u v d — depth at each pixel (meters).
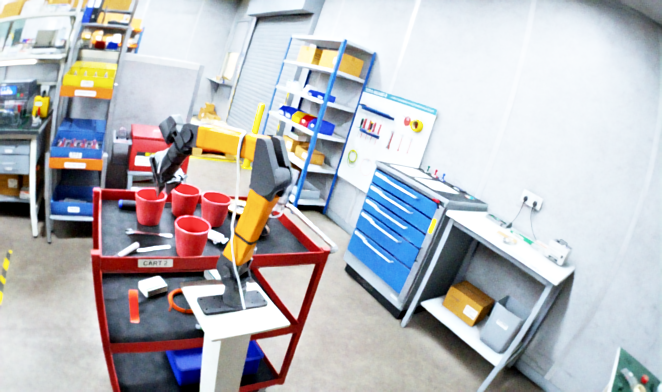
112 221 0.959
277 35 5.187
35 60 1.541
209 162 4.544
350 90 3.796
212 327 0.796
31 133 1.451
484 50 2.474
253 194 0.776
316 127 3.474
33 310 1.223
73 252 1.840
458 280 2.594
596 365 1.599
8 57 1.310
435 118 2.889
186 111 2.805
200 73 2.721
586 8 1.628
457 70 2.704
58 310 1.348
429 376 1.921
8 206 1.823
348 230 3.744
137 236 0.943
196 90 2.772
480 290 2.379
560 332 1.911
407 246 2.355
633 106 1.468
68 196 2.044
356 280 2.819
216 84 7.245
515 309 2.057
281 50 5.033
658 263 1.304
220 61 7.252
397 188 2.445
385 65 3.378
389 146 3.265
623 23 1.365
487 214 2.282
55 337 1.180
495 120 2.440
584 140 1.844
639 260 1.453
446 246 2.350
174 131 0.837
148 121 2.634
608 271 1.662
